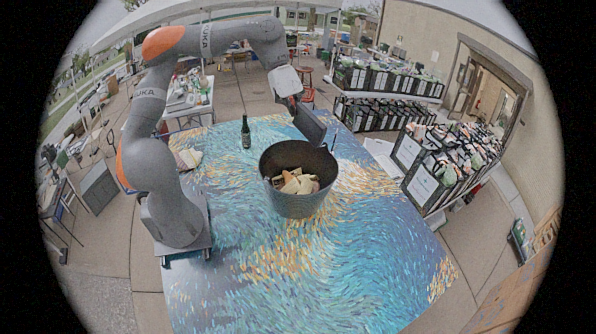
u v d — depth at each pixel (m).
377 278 0.713
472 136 1.750
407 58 5.939
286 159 0.987
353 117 2.971
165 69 0.512
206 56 0.541
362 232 0.872
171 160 0.526
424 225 0.911
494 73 2.723
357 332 0.547
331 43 6.506
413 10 4.501
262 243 0.798
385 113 3.124
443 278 0.685
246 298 0.624
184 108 1.850
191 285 0.617
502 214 2.089
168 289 0.576
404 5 4.732
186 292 0.590
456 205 2.044
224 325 0.530
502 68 2.200
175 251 0.671
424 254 0.788
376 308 0.617
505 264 1.383
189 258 0.697
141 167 0.439
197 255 0.714
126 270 1.208
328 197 1.003
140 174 0.442
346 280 0.708
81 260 0.951
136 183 0.451
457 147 1.548
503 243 1.661
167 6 2.073
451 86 4.573
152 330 0.882
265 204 0.940
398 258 0.779
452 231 1.895
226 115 3.205
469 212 2.117
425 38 4.735
